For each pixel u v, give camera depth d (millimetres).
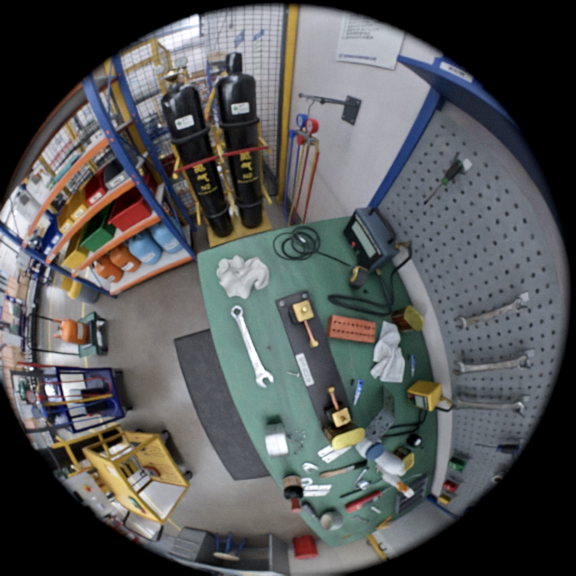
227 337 484
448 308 344
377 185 507
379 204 511
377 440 314
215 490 723
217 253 570
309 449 375
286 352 478
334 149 617
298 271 559
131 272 1254
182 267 1413
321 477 319
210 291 526
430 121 137
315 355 468
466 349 273
